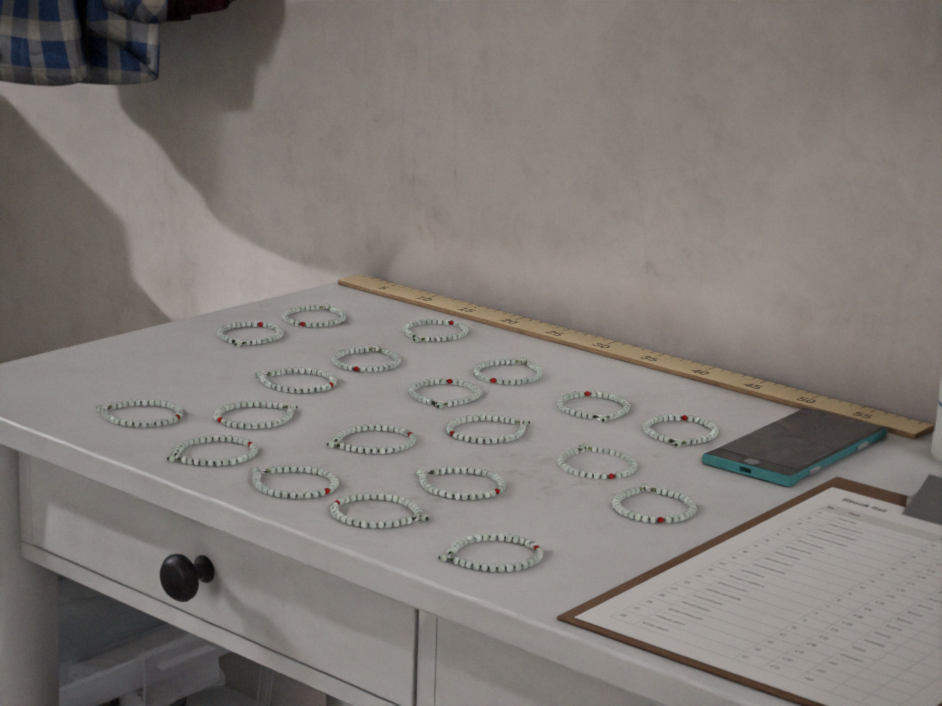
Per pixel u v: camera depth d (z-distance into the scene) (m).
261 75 1.975
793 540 1.310
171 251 2.117
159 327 1.741
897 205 1.544
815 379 1.624
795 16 1.570
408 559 1.270
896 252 1.553
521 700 1.259
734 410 1.573
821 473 1.443
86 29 1.928
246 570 1.409
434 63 1.825
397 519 1.320
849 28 1.541
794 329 1.628
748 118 1.617
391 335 1.740
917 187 1.530
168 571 1.415
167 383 1.593
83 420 1.503
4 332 2.342
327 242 1.961
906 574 1.261
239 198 2.031
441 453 1.459
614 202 1.722
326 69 1.916
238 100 2.004
